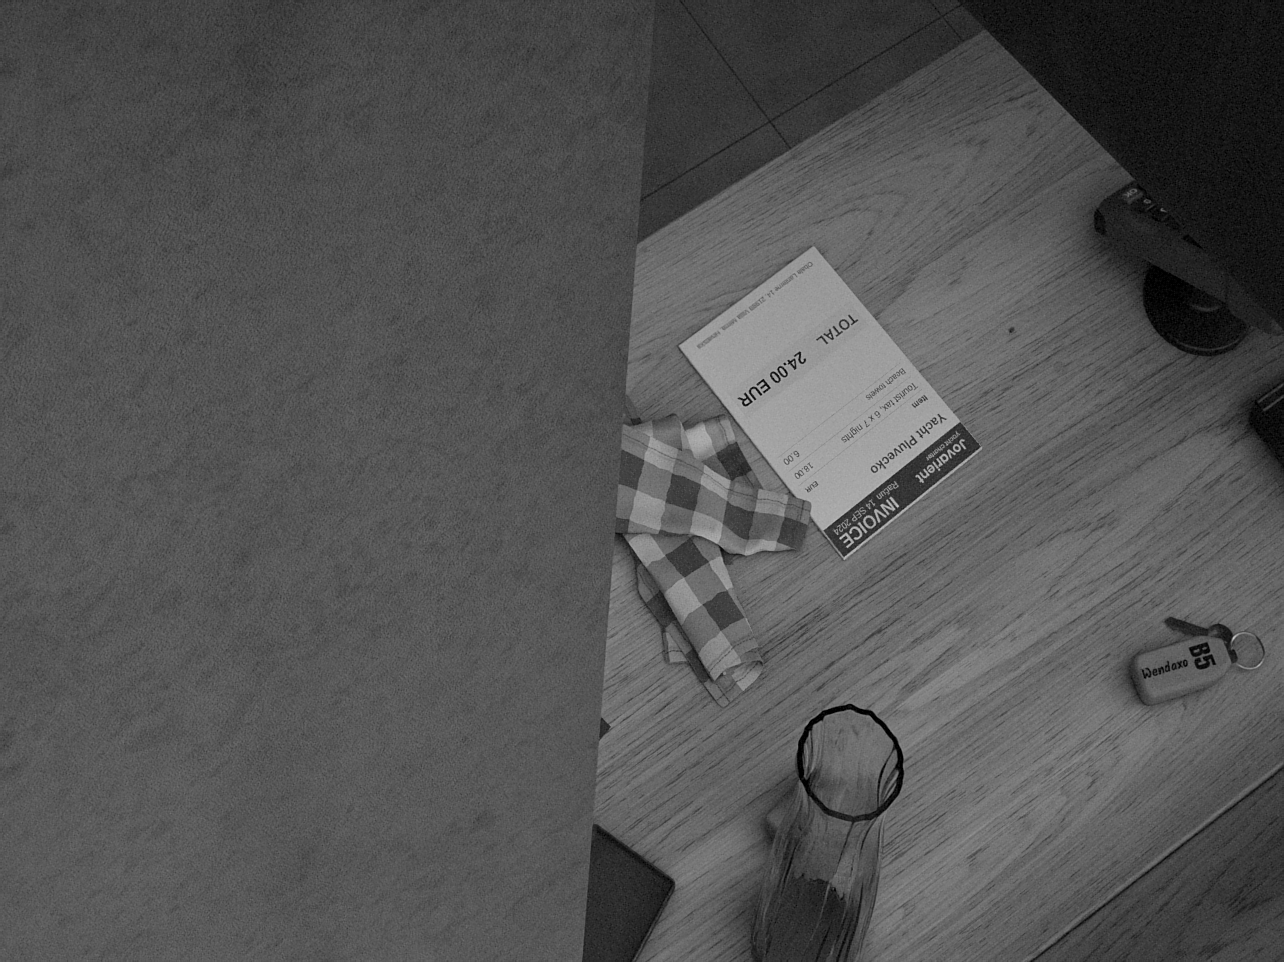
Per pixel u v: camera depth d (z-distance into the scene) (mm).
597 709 488
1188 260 1569
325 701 416
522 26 321
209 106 294
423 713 442
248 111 299
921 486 1568
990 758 1468
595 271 374
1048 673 1497
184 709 388
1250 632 1500
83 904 412
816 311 1643
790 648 1512
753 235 1681
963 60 1758
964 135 1722
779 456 1583
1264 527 1547
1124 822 1444
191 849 422
